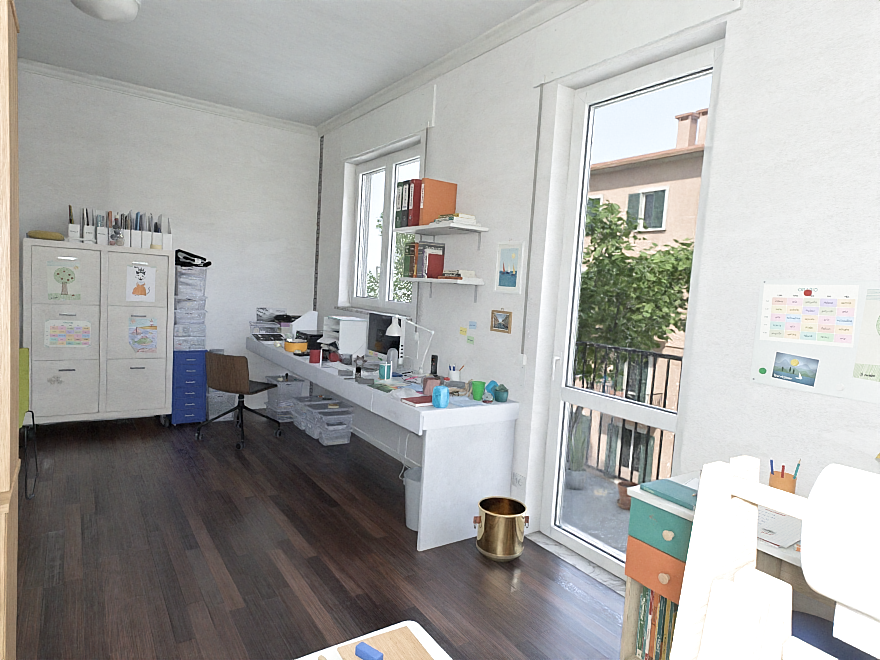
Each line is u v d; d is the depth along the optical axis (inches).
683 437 91.83
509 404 123.59
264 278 221.83
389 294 188.94
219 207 209.50
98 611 87.84
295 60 157.58
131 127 190.87
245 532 117.07
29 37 155.15
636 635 81.23
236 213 213.20
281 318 219.54
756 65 82.67
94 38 152.42
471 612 93.41
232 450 170.38
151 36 148.32
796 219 77.90
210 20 136.41
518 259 125.56
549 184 117.96
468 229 133.26
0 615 58.03
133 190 193.06
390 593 97.54
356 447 181.24
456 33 134.34
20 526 114.20
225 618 87.80
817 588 16.40
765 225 81.32
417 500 121.39
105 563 101.91
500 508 119.19
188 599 92.27
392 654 51.17
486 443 120.85
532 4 118.73
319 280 227.39
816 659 17.82
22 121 174.38
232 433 188.38
